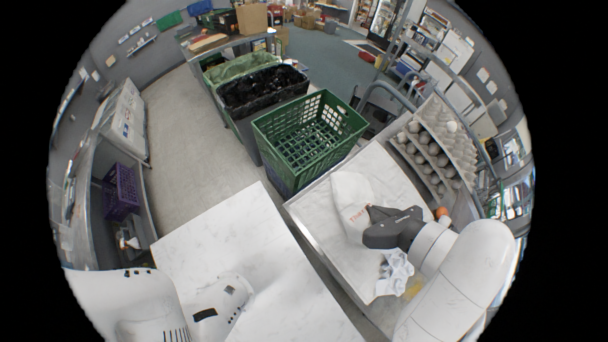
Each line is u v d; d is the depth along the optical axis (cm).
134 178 102.1
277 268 33.0
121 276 5.7
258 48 159.8
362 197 33.8
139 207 94.2
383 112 130.0
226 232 35.5
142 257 79.6
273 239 35.5
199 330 11.2
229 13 82.8
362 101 83.0
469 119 178.6
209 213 36.9
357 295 28.9
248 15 63.0
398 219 20.7
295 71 79.2
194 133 149.9
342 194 32.7
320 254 32.7
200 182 129.9
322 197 37.5
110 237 77.0
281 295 30.6
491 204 46.2
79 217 26.8
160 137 148.7
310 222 35.2
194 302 15.5
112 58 77.8
